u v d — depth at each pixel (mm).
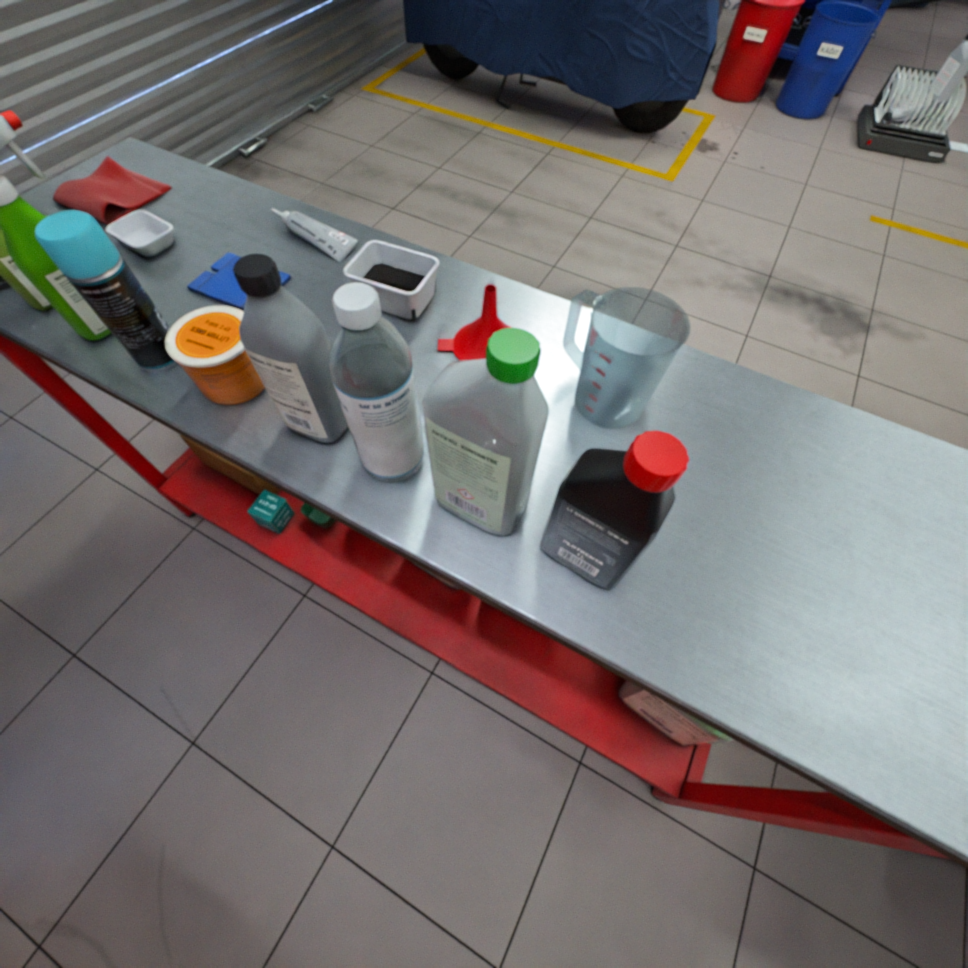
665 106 2711
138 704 1297
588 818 1191
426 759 1247
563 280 2202
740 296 2172
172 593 1448
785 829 1188
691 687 500
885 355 2006
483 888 1120
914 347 2033
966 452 656
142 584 1460
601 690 1151
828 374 1946
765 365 1964
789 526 595
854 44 2692
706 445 653
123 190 910
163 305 768
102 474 1648
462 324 760
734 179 2656
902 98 2741
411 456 578
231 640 1384
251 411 667
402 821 1180
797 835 1182
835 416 683
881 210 2535
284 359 506
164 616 1414
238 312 640
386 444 535
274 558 1300
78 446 1702
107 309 602
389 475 591
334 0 2799
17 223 586
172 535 1542
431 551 569
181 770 1224
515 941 1075
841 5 2788
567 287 2179
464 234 2362
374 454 553
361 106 2985
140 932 1070
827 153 2816
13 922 1075
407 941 1071
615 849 1161
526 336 369
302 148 2726
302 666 1353
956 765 470
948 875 1149
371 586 1266
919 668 514
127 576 1472
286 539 1327
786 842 1175
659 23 2358
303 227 835
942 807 452
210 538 1541
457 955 1061
